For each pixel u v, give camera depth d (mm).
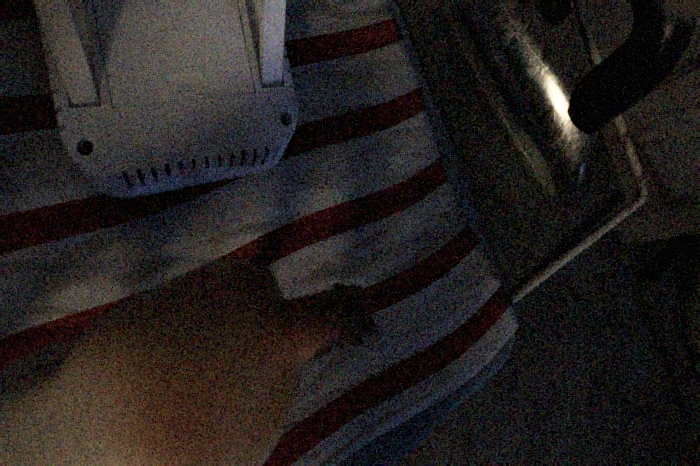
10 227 179
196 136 184
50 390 81
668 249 1762
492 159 311
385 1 275
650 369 1614
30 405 80
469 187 299
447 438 1215
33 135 187
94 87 166
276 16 180
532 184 325
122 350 83
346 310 125
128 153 171
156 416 81
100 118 169
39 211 184
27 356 93
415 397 245
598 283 1561
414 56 281
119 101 173
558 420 1393
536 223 321
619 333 1571
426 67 298
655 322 1631
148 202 202
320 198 238
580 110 273
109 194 193
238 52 196
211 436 87
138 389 81
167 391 83
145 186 189
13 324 175
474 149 306
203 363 89
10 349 173
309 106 243
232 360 93
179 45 185
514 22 275
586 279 1537
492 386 1304
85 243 189
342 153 248
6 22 188
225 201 217
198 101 186
